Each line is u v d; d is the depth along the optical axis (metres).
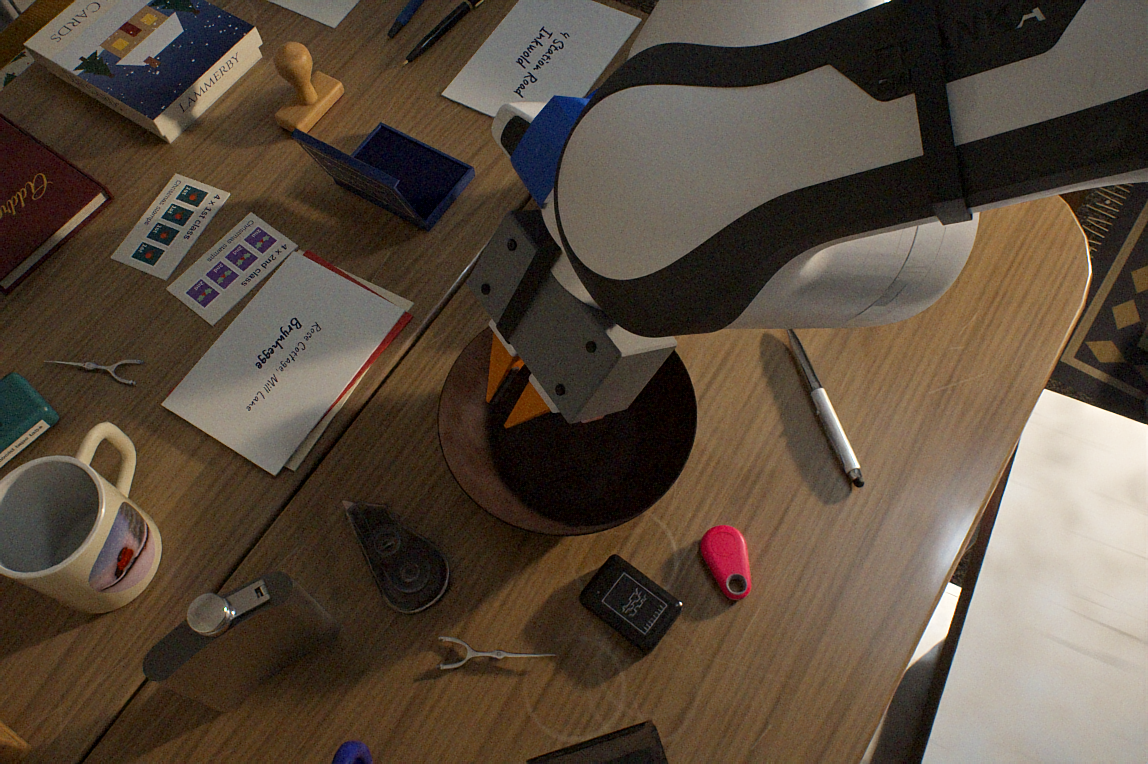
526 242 0.531
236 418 0.758
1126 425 0.827
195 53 0.899
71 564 0.623
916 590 0.668
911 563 0.677
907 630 0.657
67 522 0.718
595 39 0.916
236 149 0.890
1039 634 0.756
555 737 0.642
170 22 0.920
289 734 0.655
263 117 0.905
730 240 0.312
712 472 0.717
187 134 0.903
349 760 0.553
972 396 0.730
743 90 0.307
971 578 0.804
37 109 0.931
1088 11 0.243
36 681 0.683
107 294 0.828
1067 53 0.246
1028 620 0.761
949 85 0.265
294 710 0.661
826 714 0.637
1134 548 0.780
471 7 0.943
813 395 0.730
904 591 0.669
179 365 0.791
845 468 0.704
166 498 0.739
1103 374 1.527
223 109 0.914
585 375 0.514
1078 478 0.810
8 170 0.874
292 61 0.836
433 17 0.948
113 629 0.696
